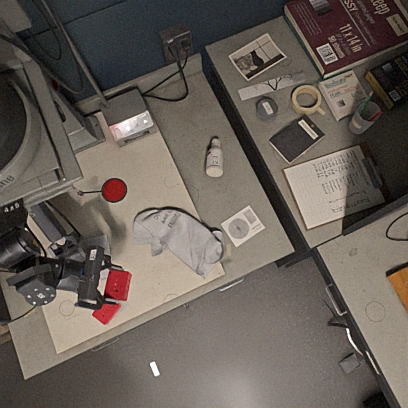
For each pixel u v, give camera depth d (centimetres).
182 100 130.9
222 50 124.3
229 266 116.7
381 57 123.6
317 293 189.1
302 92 120.2
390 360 100.5
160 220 113.7
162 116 129.4
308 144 114.8
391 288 105.2
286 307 187.4
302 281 190.6
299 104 119.4
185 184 123.3
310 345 183.0
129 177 120.4
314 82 121.3
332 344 183.1
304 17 120.2
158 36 110.9
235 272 116.3
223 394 177.7
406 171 113.8
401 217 110.2
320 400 177.0
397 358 100.7
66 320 109.5
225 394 177.6
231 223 119.9
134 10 98.7
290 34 125.8
